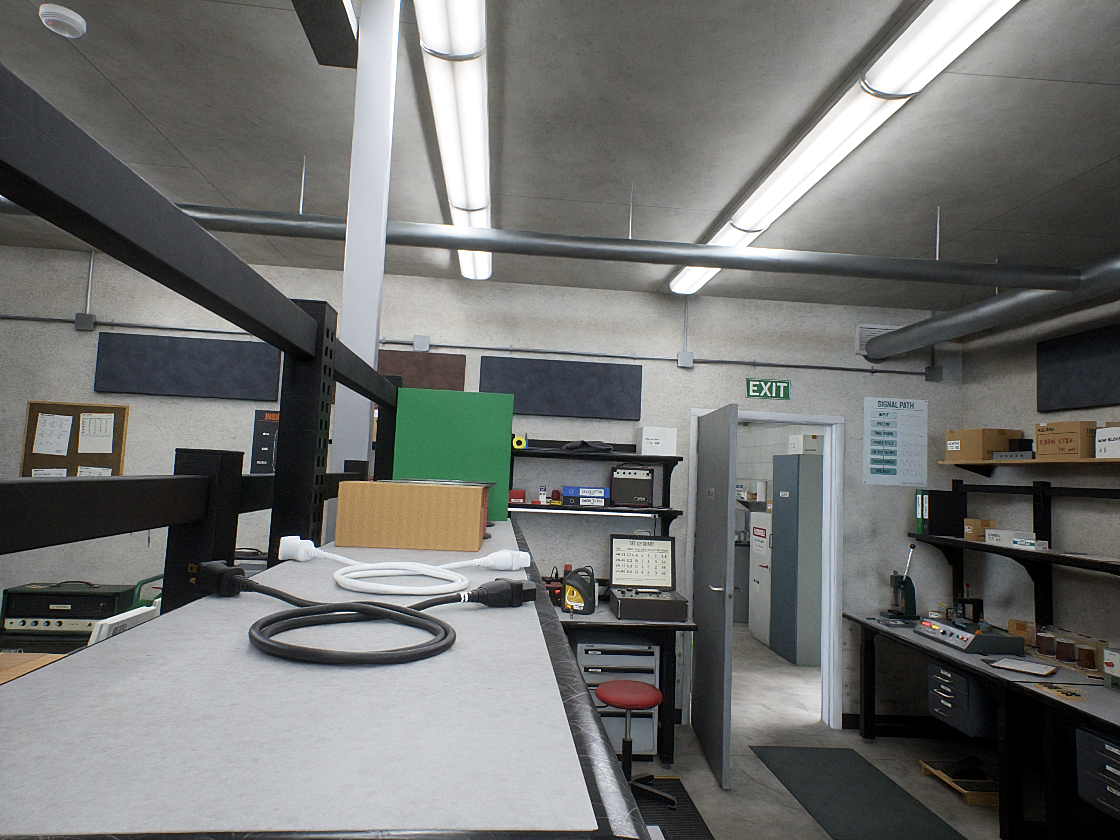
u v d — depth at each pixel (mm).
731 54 2159
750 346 4964
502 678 398
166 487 705
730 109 2472
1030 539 3952
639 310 4916
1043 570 4083
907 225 3486
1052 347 4208
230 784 257
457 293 4816
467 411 1640
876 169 2891
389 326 4760
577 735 318
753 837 3293
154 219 509
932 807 3717
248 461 4617
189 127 2813
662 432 4537
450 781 266
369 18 1837
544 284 4851
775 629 6847
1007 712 3368
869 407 5003
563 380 4777
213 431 4613
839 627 4854
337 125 2725
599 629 4024
